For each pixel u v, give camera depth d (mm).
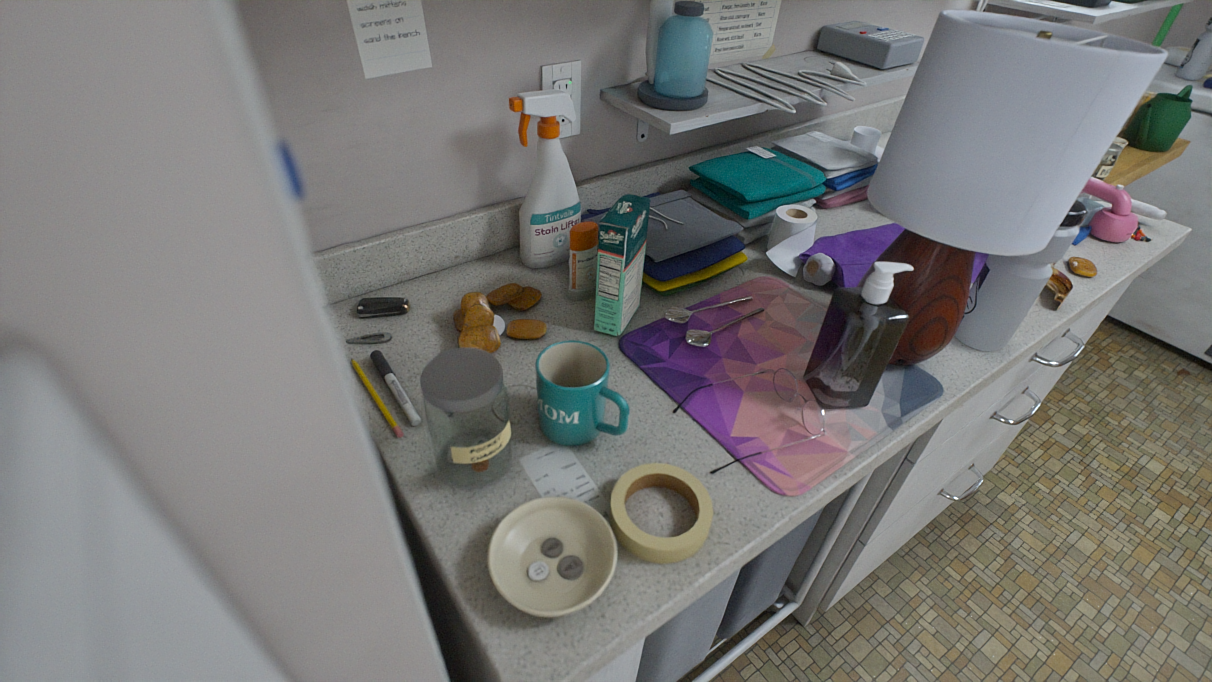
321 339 173
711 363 796
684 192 1073
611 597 548
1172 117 1693
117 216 94
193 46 88
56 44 80
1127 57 516
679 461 671
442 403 553
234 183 102
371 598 190
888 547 1338
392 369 770
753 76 1043
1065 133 556
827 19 1179
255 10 649
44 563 70
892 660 1343
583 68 923
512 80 866
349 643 196
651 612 538
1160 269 2162
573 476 650
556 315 870
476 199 942
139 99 88
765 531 606
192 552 139
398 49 754
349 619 189
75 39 81
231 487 135
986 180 595
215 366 117
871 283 646
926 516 1420
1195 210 2029
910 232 731
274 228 109
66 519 80
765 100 932
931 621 1414
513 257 986
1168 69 2107
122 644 81
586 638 519
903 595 1462
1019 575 1514
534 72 879
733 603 1151
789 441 696
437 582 752
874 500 1071
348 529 166
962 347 847
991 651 1366
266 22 660
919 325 736
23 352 97
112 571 87
